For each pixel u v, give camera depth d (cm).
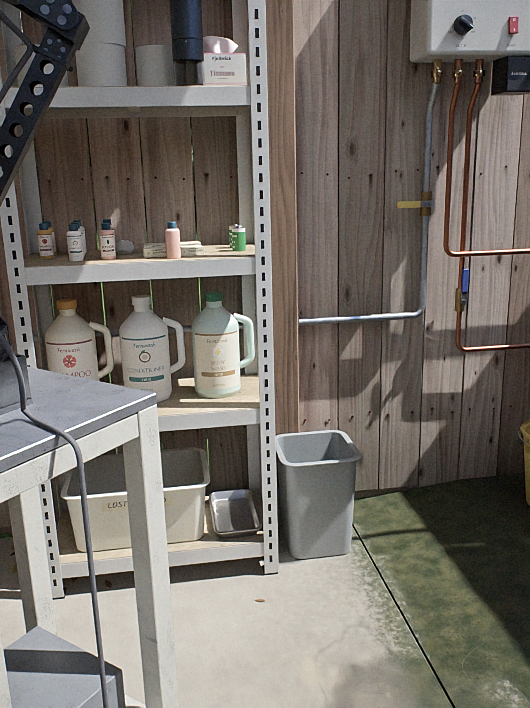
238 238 167.2
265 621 160.8
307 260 194.8
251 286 188.6
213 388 173.3
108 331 170.1
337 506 182.3
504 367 213.9
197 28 145.3
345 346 203.5
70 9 73.2
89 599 170.9
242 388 182.1
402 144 190.5
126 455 92.3
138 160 180.3
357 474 215.4
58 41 76.4
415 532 195.1
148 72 152.3
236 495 200.4
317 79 182.3
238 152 178.7
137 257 161.1
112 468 192.3
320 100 183.9
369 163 190.4
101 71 148.2
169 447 202.8
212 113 175.0
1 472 72.2
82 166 178.5
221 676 143.7
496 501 205.9
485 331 209.4
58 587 170.4
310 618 161.5
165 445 202.4
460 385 213.0
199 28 145.8
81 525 170.9
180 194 184.3
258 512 192.1
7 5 161.5
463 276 196.9
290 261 184.2
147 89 143.9
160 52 150.9
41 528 113.7
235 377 175.1
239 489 200.9
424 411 213.3
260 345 162.4
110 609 166.8
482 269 203.9
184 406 169.2
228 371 173.1
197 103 146.3
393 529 198.1
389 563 182.4
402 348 206.6
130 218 183.9
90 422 81.8
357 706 134.7
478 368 212.3
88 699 96.4
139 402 88.8
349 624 159.0
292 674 143.7
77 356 165.8
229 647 152.4
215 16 174.3
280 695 138.1
